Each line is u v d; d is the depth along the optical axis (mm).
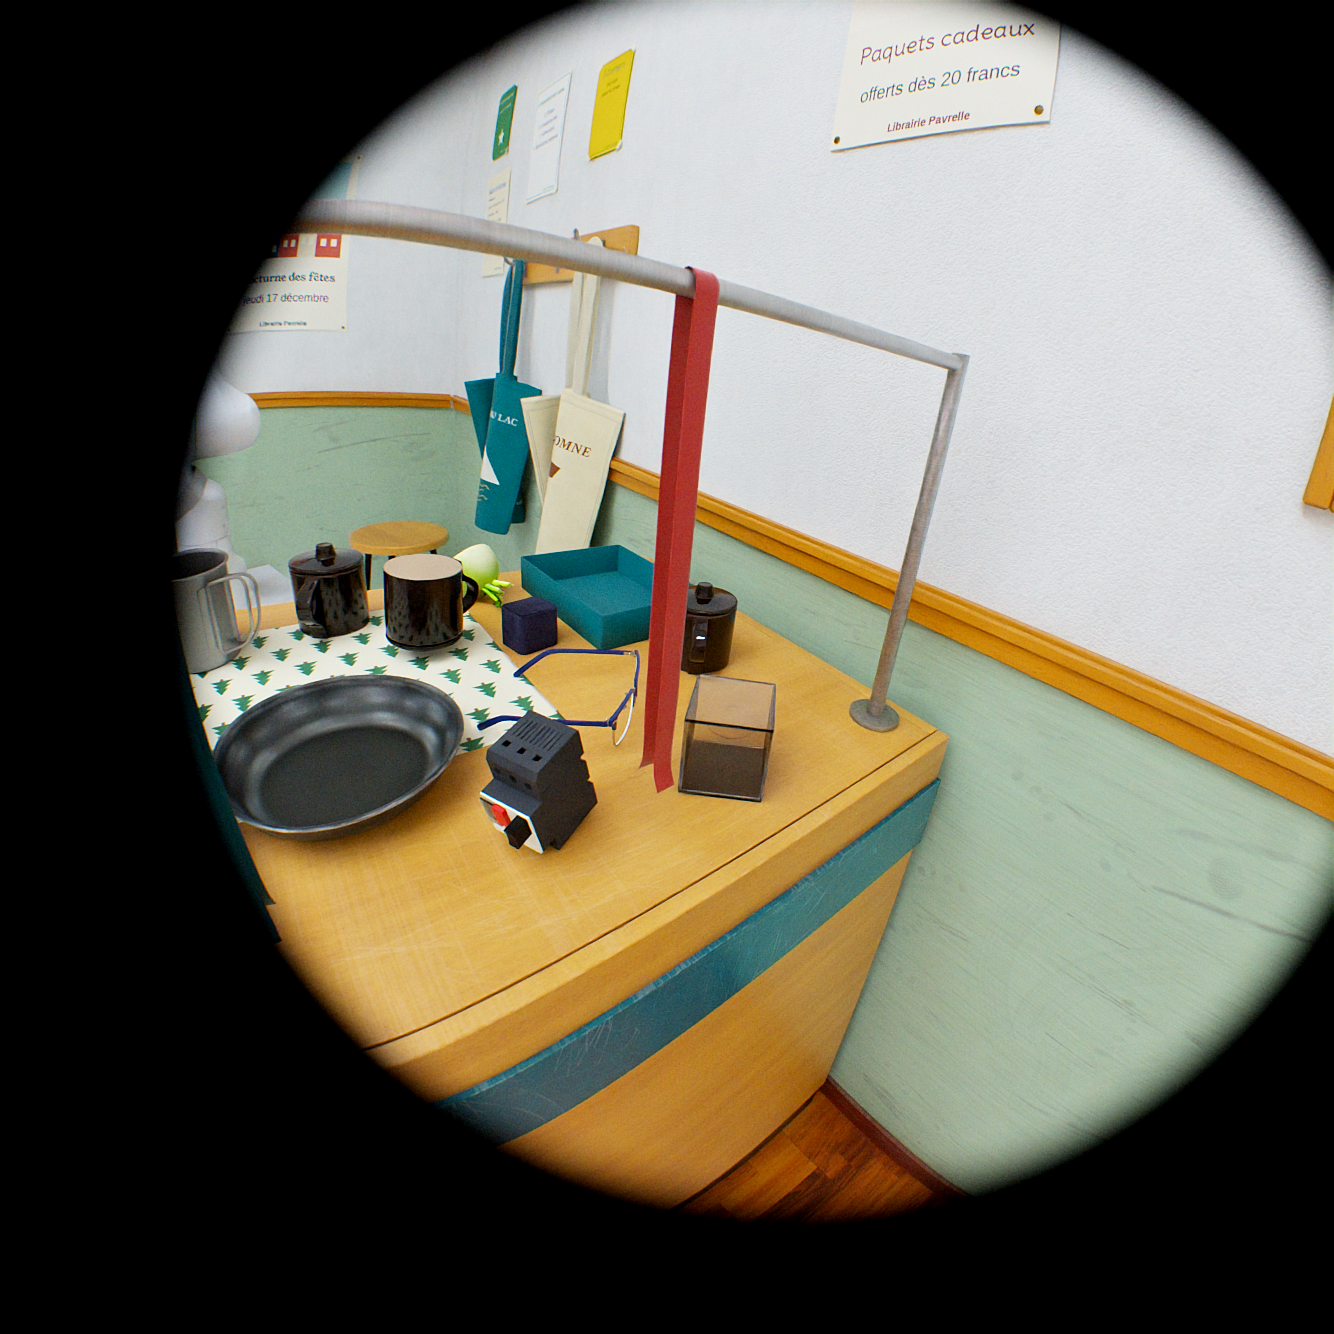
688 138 842
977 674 634
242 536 1586
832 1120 922
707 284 286
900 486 669
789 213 721
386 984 272
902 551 681
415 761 442
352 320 1618
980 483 597
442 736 463
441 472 2013
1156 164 419
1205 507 450
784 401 783
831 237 680
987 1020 688
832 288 693
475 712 525
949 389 504
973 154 534
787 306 332
